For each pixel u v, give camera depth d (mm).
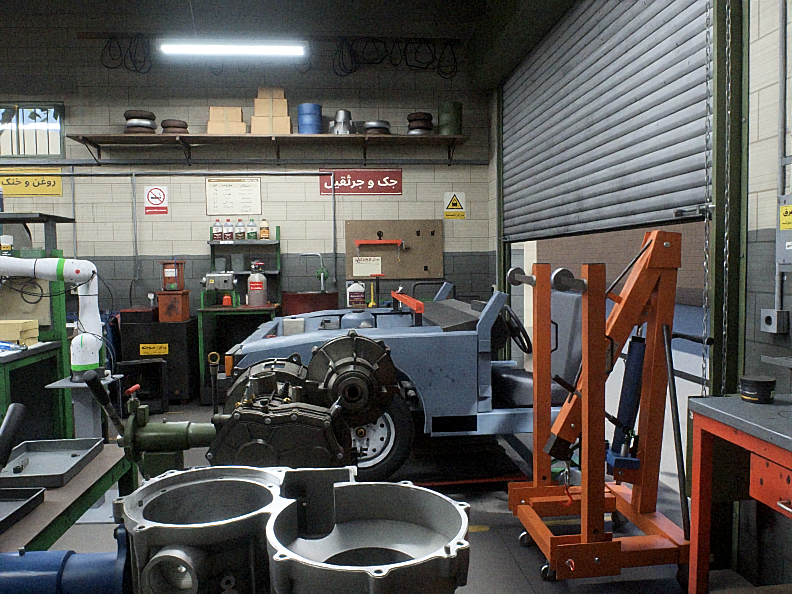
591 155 3634
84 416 3136
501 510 3129
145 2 5948
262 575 783
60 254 3630
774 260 2213
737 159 2377
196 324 5912
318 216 6269
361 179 6284
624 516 2906
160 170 6079
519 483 2891
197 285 6183
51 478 1405
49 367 3635
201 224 6152
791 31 2092
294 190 6228
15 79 5875
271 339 3068
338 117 5911
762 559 2294
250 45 4758
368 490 854
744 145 2354
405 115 6301
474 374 3095
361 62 6178
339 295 6339
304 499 924
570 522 2966
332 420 1418
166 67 6026
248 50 4823
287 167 6207
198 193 6131
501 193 5615
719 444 2205
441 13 6257
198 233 6154
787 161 1820
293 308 5673
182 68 6042
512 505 2894
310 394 1579
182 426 1475
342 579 612
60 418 3613
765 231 2257
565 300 3487
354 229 6294
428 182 6367
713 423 1792
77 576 786
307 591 630
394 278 6367
